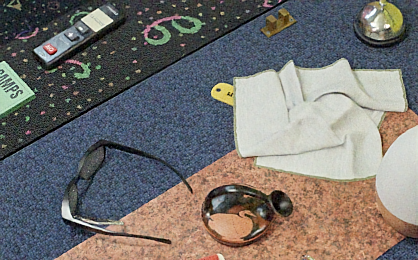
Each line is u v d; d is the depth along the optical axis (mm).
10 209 1353
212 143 1418
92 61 1527
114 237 1318
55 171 1393
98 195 1365
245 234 1290
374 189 1357
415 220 1235
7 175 1390
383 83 1471
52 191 1371
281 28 1558
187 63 1519
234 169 1385
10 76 1497
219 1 1605
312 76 1493
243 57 1524
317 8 1589
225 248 1303
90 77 1505
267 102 1451
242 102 1461
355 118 1413
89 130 1439
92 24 1552
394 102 1440
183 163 1396
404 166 1203
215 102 1467
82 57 1533
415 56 1517
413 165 1192
